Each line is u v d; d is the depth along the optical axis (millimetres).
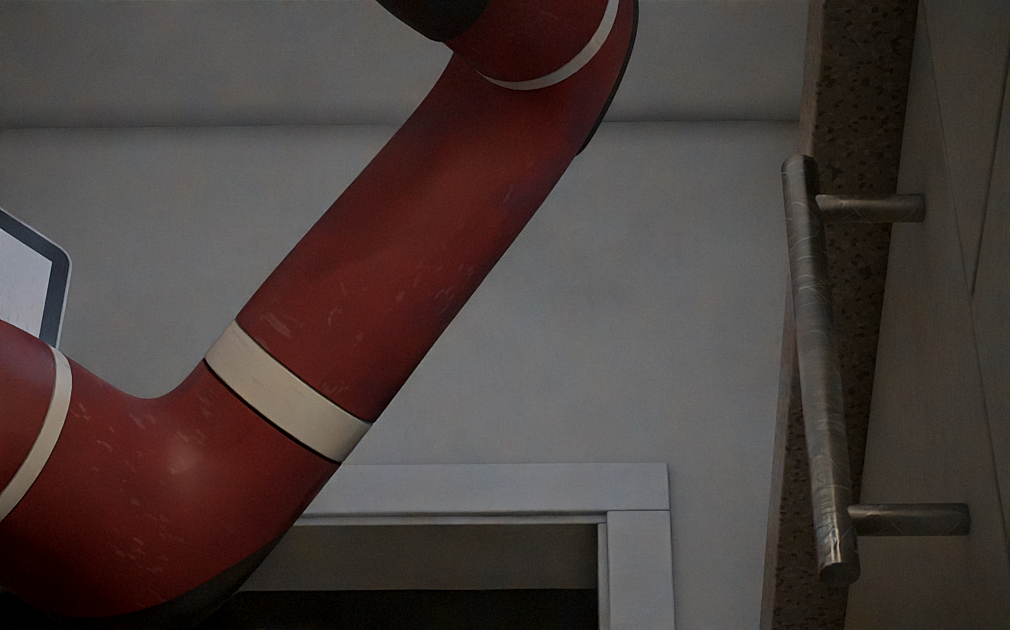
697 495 2956
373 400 1583
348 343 1560
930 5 825
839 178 918
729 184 3298
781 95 3345
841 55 876
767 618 1123
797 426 1015
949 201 789
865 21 866
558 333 3131
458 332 3136
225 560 1572
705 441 3010
